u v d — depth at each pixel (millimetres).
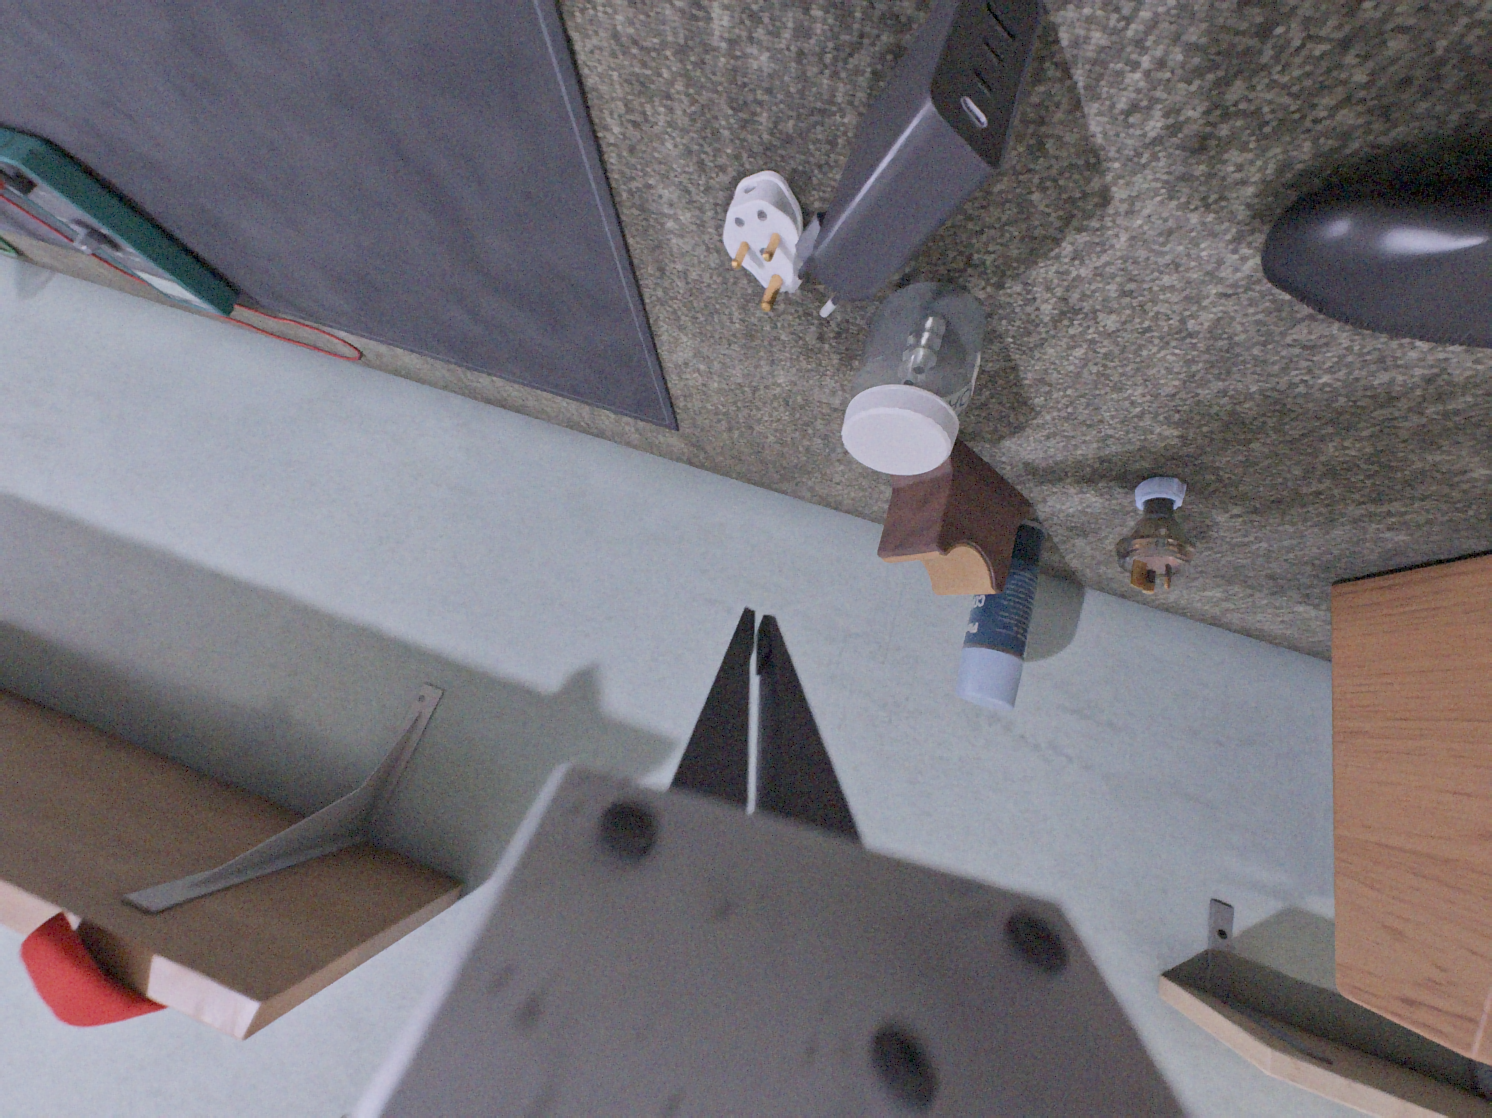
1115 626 510
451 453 575
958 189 134
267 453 577
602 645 507
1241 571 398
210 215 406
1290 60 147
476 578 529
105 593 527
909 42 171
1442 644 293
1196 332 231
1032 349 269
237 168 341
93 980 253
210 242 446
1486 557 287
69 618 519
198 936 288
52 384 608
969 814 458
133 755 457
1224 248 196
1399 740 298
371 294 438
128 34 269
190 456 576
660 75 205
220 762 475
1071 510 397
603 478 564
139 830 359
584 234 294
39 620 518
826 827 83
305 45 241
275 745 480
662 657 503
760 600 520
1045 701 488
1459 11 130
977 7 135
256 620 517
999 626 404
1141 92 163
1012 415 321
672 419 469
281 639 511
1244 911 433
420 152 278
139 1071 404
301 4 223
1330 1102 394
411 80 240
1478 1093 393
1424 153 155
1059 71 165
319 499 559
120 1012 257
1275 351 227
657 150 235
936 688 492
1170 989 405
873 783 466
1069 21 154
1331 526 319
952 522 347
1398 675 309
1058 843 450
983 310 257
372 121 269
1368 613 335
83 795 376
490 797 464
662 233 279
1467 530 286
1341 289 169
